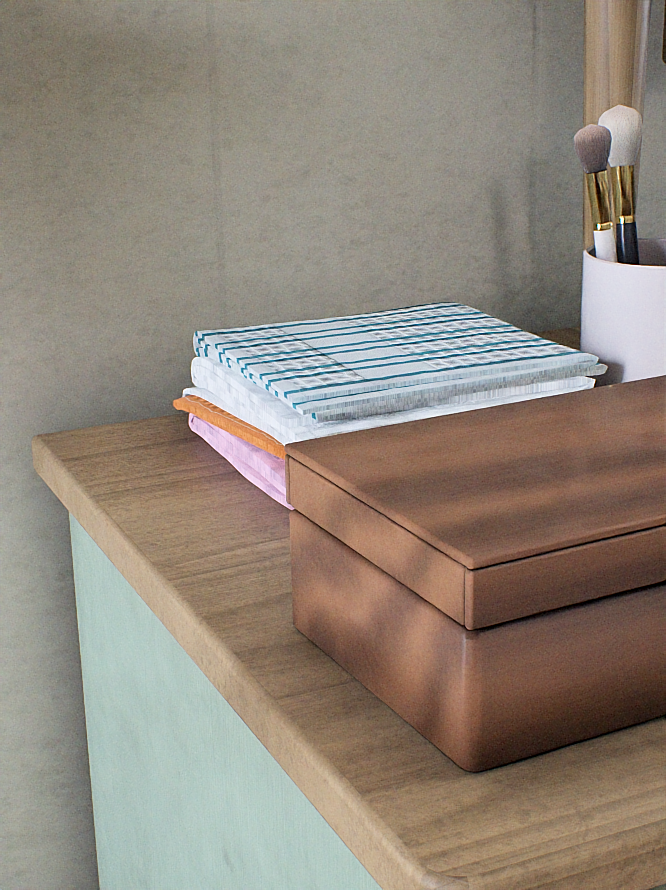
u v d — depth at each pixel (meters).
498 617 0.461
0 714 0.891
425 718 0.493
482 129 0.914
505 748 0.478
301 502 0.553
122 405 0.868
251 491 0.728
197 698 0.665
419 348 0.772
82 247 0.831
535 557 0.462
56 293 0.832
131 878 0.838
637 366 0.762
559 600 0.471
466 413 0.590
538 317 0.970
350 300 0.910
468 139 0.912
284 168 0.868
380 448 0.551
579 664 0.483
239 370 0.755
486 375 0.730
